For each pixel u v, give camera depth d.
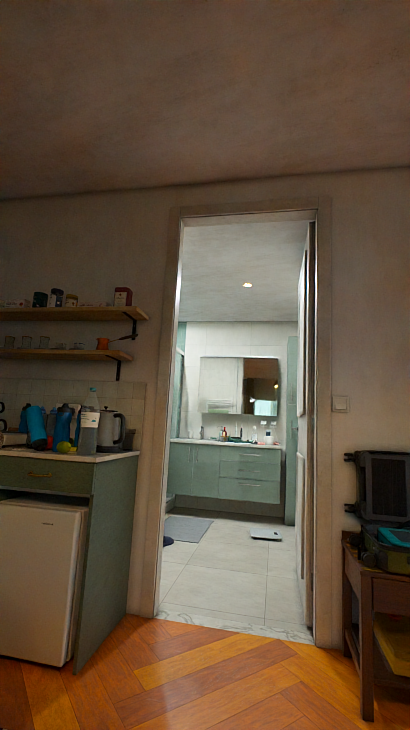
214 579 2.454
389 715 1.350
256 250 2.826
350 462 1.870
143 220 2.351
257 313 4.388
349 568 1.640
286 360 4.564
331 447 1.900
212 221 2.312
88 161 2.172
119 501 1.844
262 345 4.657
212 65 1.551
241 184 2.255
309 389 2.104
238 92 1.670
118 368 2.205
